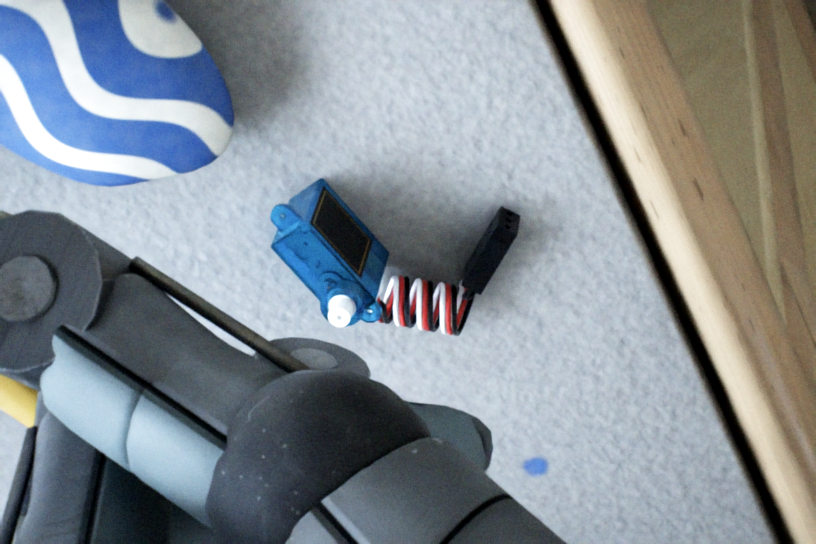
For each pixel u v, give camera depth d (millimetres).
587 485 354
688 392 340
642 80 311
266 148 325
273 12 311
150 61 297
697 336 338
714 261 326
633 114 312
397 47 311
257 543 189
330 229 317
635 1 307
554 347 339
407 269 334
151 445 197
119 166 305
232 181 329
